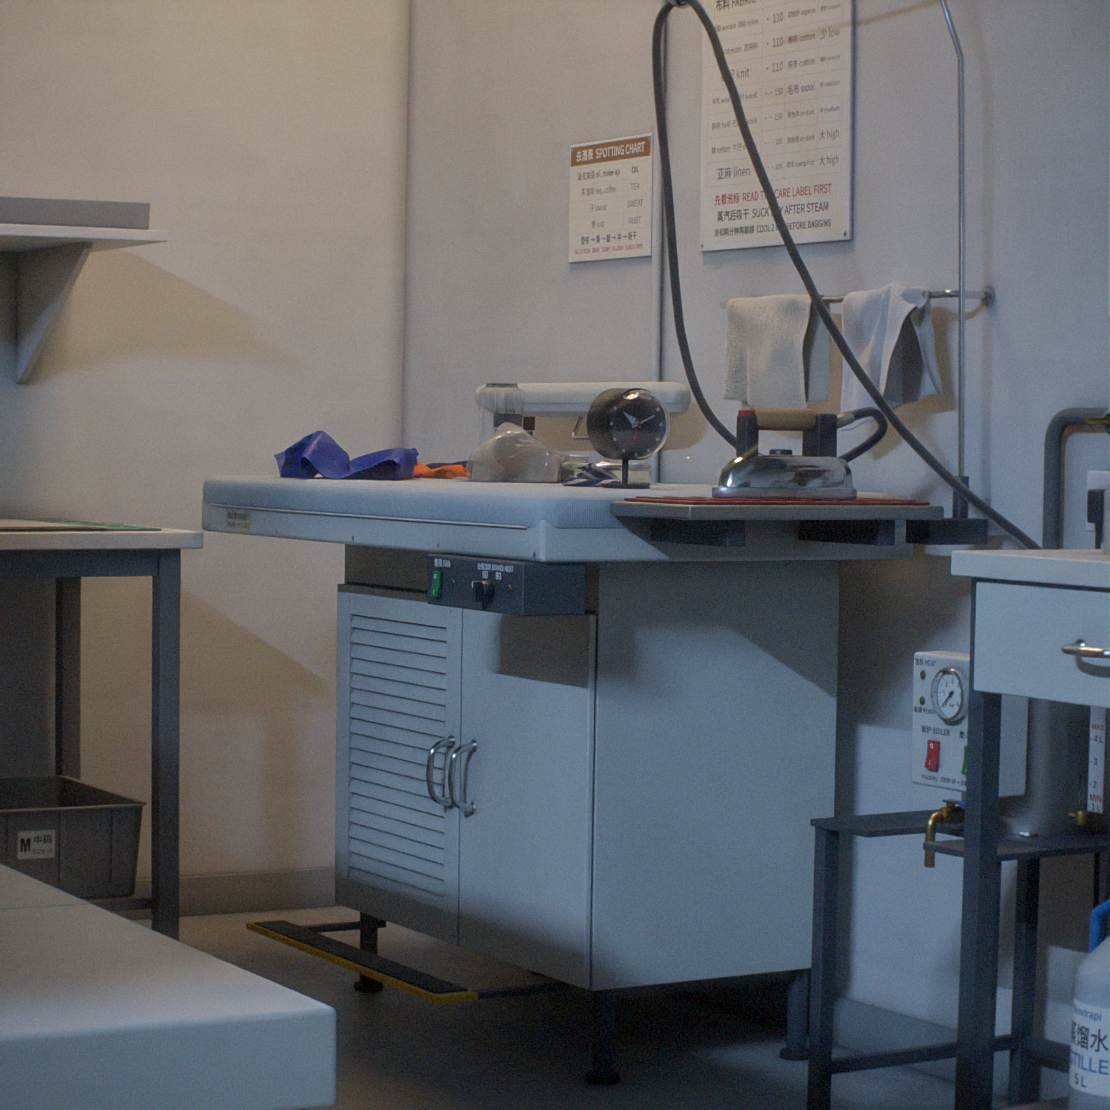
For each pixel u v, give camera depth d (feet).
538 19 17.676
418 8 19.084
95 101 18.096
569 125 17.359
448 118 18.720
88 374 18.169
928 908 14.325
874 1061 12.927
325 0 18.885
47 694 18.128
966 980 11.186
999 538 13.819
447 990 13.870
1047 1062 13.461
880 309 14.123
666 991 16.416
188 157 18.445
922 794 14.368
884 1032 14.605
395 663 15.618
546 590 13.166
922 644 14.363
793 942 14.497
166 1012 3.520
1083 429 13.264
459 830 14.987
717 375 15.972
